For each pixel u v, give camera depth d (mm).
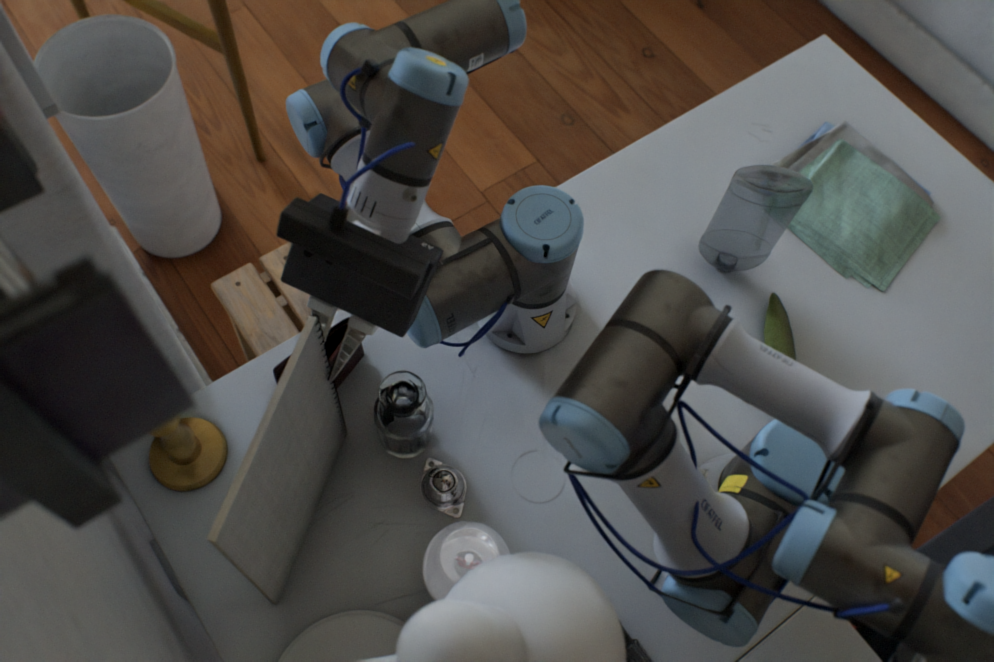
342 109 926
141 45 1647
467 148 2125
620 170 1200
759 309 1113
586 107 2203
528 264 908
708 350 685
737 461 852
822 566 604
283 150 2093
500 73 2239
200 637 1040
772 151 1229
